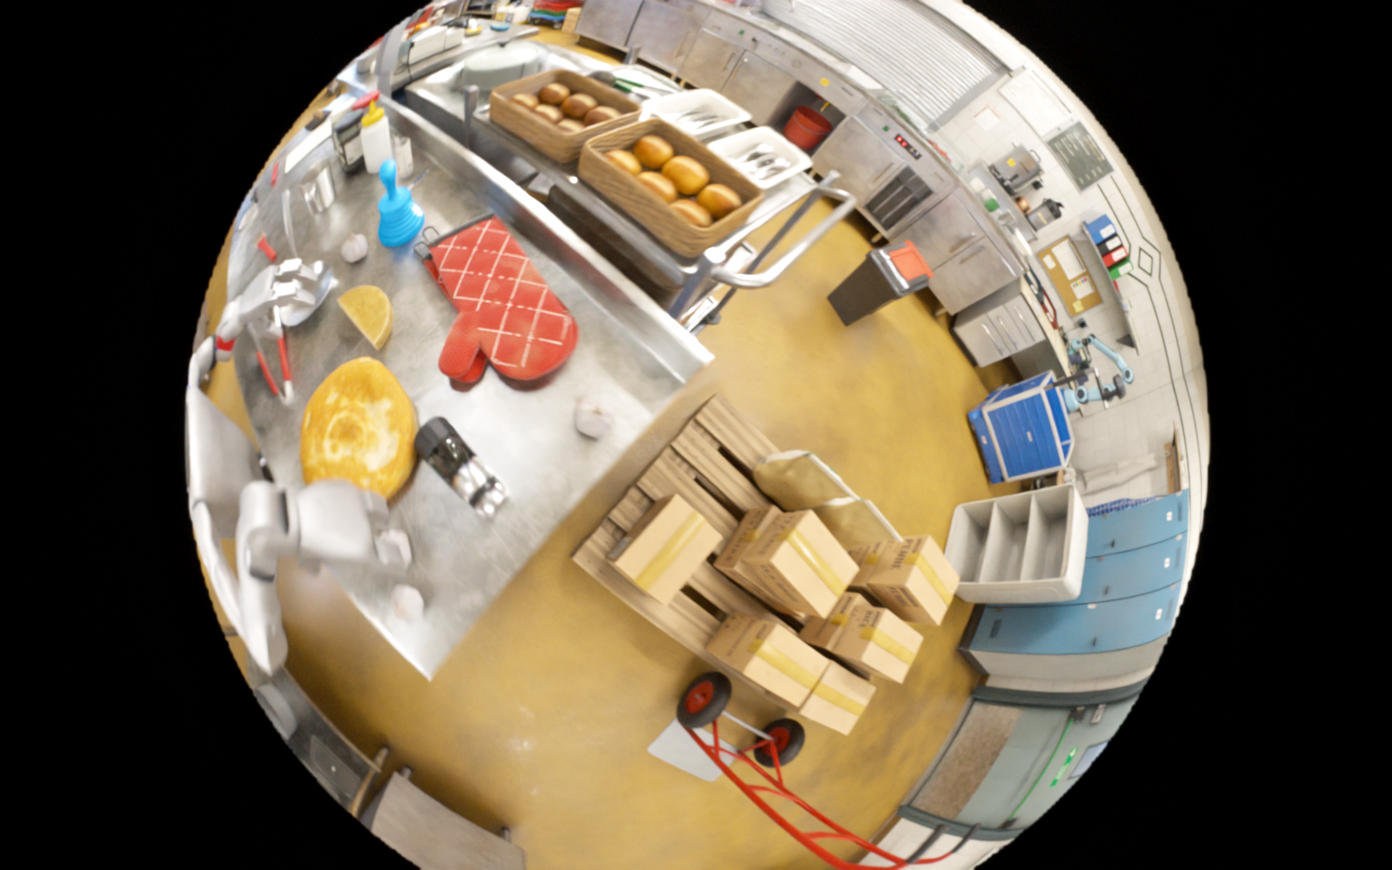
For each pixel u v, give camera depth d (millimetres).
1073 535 1216
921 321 2410
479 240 519
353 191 470
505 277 524
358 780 510
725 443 1473
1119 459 1803
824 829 1320
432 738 919
